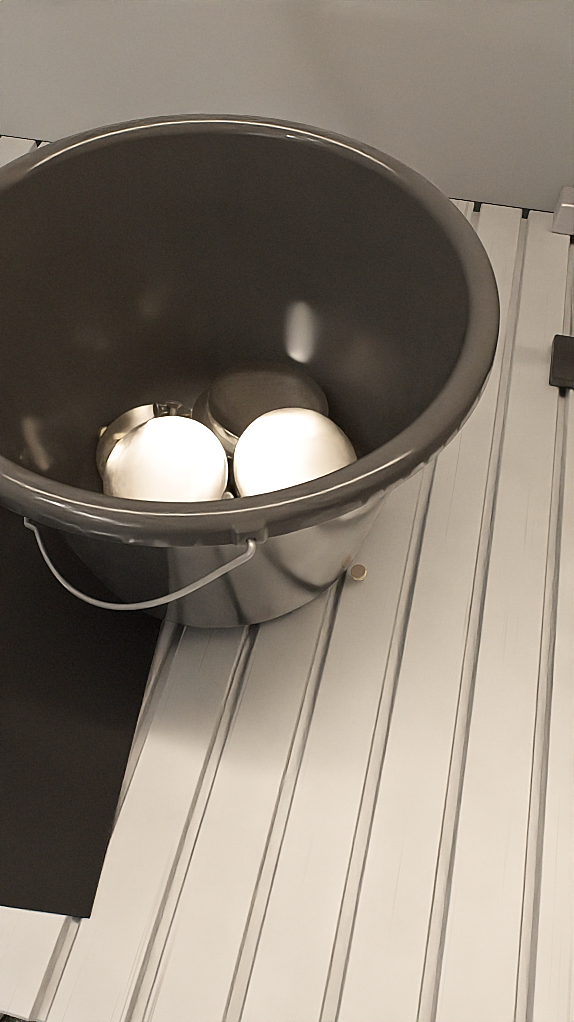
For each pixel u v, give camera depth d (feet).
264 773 1.692
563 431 2.272
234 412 1.983
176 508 1.121
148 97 2.832
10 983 1.474
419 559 1.996
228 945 1.507
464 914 1.535
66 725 1.745
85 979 1.477
